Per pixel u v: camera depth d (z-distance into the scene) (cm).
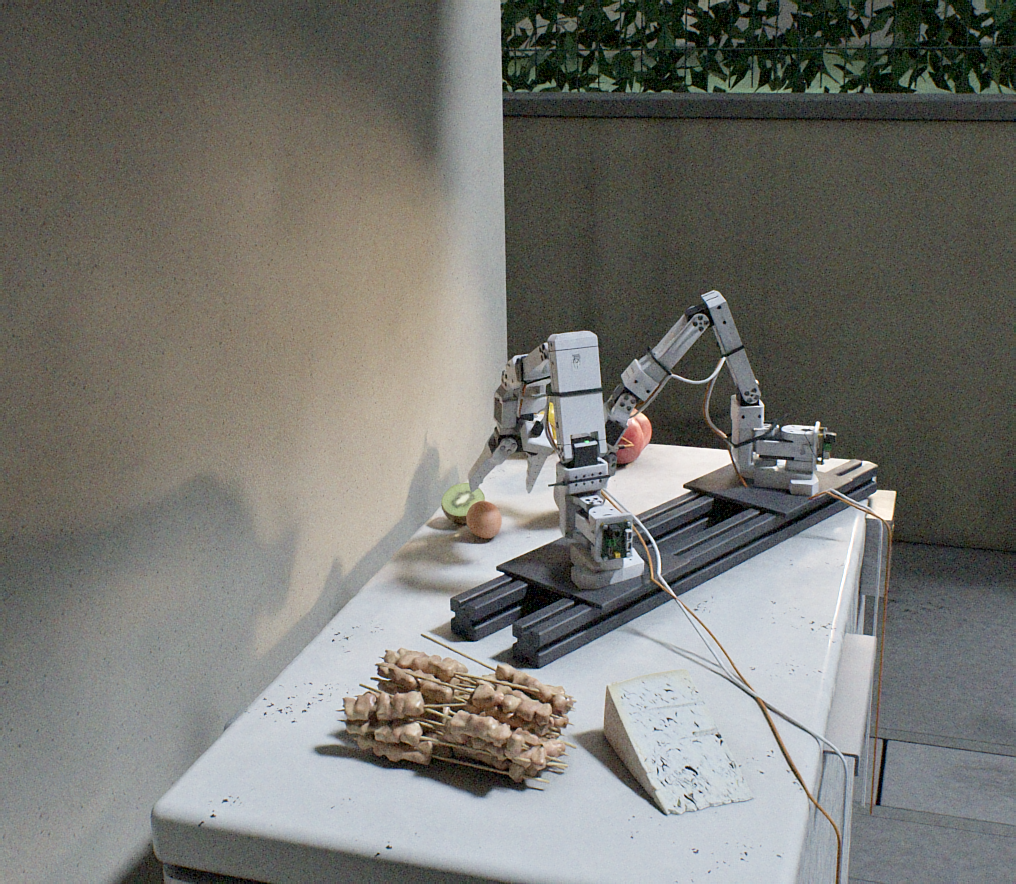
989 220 367.0
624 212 396.5
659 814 124.2
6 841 120.3
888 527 177.7
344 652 154.9
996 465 384.9
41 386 120.2
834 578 169.9
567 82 451.5
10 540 117.7
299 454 169.6
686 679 136.6
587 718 140.2
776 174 380.4
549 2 492.8
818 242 382.2
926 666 330.2
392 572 174.8
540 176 401.0
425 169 202.5
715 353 400.2
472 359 228.8
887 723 306.3
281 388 163.7
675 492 198.4
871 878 255.4
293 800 127.7
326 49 168.5
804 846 123.4
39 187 117.9
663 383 180.9
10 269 115.1
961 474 388.6
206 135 143.3
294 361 166.5
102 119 125.8
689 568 166.6
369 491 191.4
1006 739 299.0
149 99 132.8
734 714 140.2
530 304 413.3
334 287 175.7
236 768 133.1
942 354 380.7
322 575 178.7
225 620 154.9
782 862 117.3
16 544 118.5
